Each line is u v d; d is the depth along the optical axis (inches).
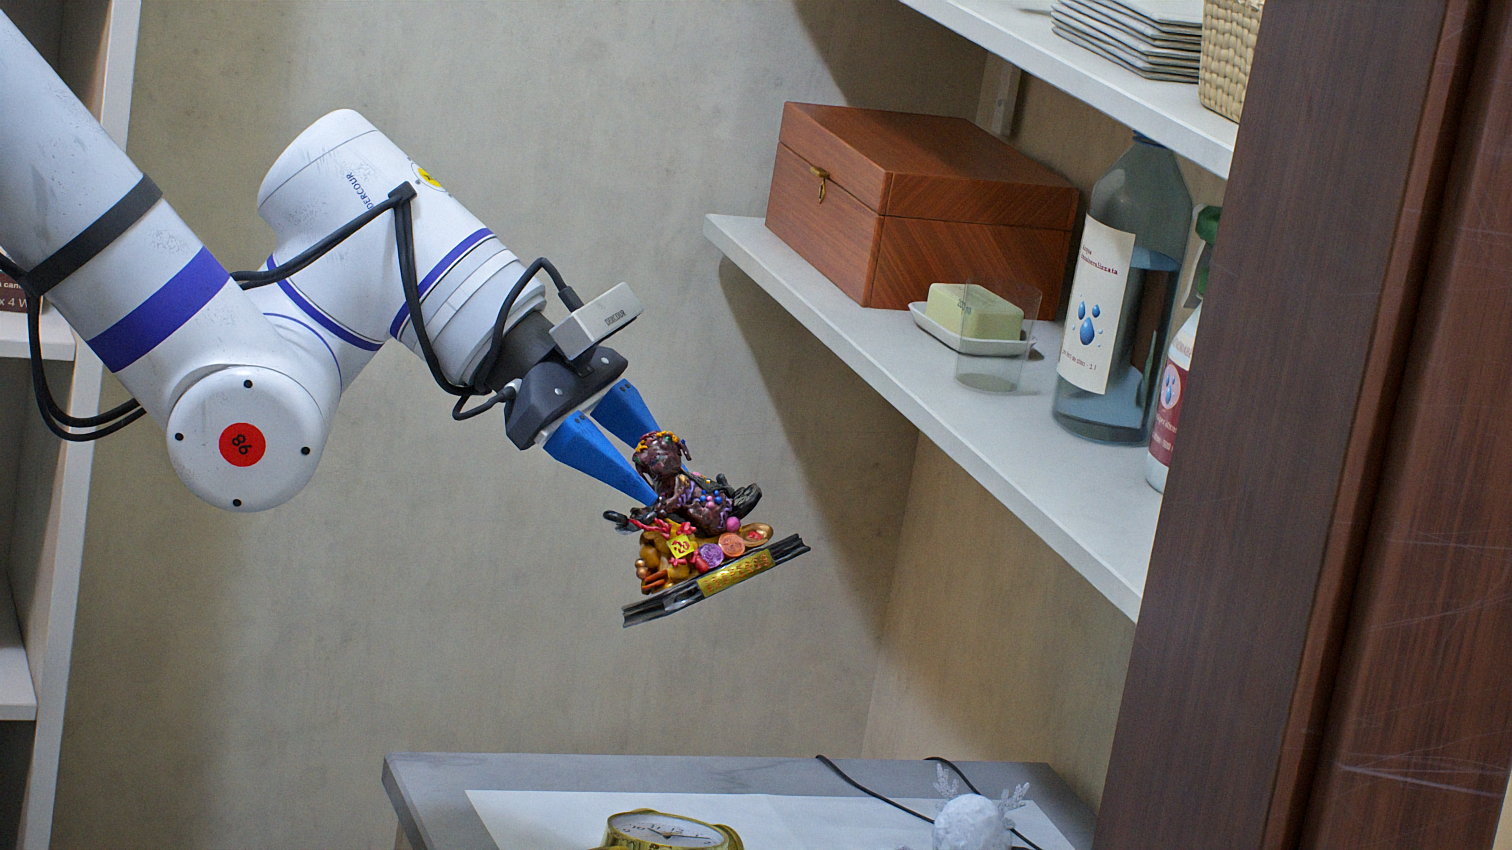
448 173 113.45
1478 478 40.06
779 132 117.08
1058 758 109.11
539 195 114.82
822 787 103.33
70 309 75.96
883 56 117.47
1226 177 77.02
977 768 107.15
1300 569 40.92
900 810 102.43
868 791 103.30
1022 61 89.17
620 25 113.78
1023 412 95.54
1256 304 42.47
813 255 110.06
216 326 76.19
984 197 105.50
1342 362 40.22
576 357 80.09
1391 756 40.99
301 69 110.53
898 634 123.71
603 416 83.29
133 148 109.51
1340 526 40.28
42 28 106.53
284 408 75.99
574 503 119.16
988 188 105.44
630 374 118.23
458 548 118.20
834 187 108.47
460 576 118.59
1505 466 40.13
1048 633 110.49
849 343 100.83
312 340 80.28
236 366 76.03
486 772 100.15
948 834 89.64
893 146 108.69
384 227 80.96
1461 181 38.73
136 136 109.41
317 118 111.26
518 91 113.32
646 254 116.90
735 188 117.22
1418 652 40.61
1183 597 43.97
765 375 120.04
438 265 80.83
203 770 117.72
